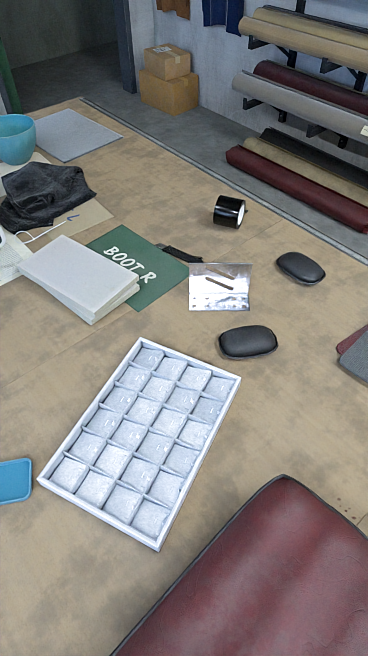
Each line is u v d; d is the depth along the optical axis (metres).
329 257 1.119
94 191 1.345
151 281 1.067
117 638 0.593
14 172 1.386
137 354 0.914
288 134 3.229
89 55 4.729
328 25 2.359
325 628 0.499
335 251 1.135
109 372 0.889
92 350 0.927
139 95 3.976
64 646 0.588
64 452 0.750
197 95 3.718
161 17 3.626
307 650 0.486
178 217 1.247
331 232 2.569
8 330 0.969
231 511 0.702
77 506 0.711
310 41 2.304
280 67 2.829
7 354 0.924
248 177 2.995
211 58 3.432
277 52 2.949
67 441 0.756
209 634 0.498
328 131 2.956
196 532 0.682
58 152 1.506
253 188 2.901
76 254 1.064
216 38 3.291
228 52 3.271
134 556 0.660
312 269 1.044
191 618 0.507
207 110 3.737
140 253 1.140
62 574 0.646
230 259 1.120
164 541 0.674
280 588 0.520
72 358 0.914
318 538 0.561
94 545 0.672
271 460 0.759
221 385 0.843
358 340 0.916
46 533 0.684
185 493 0.703
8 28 4.259
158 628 0.507
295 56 2.844
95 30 4.826
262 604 0.512
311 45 2.303
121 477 0.735
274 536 0.563
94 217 1.251
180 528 0.686
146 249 1.150
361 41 2.224
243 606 0.518
